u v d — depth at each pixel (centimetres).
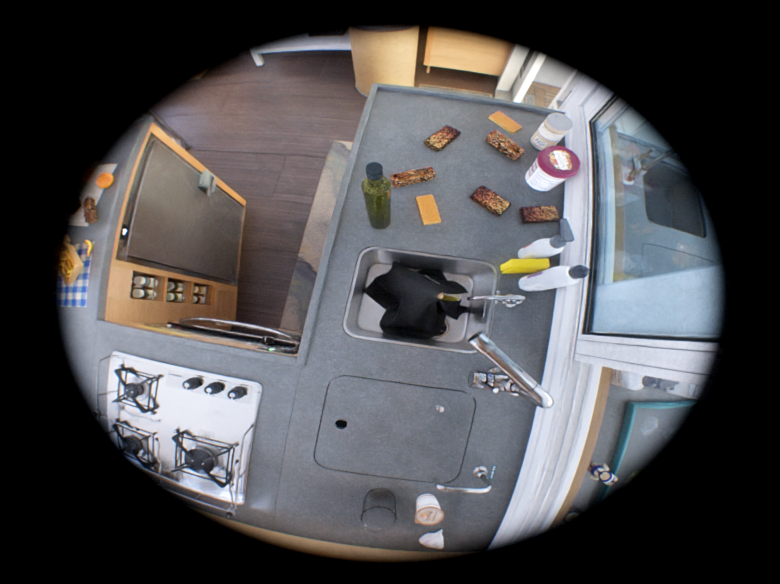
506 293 73.5
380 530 65.2
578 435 59.3
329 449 68.5
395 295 88.7
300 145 178.8
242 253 169.2
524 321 72.6
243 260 168.6
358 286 81.1
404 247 75.1
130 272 85.7
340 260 74.7
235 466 66.9
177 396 69.2
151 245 93.6
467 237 75.5
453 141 79.3
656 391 69.9
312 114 182.2
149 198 90.5
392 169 78.1
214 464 65.3
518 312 72.9
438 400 70.1
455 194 77.1
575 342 62.2
